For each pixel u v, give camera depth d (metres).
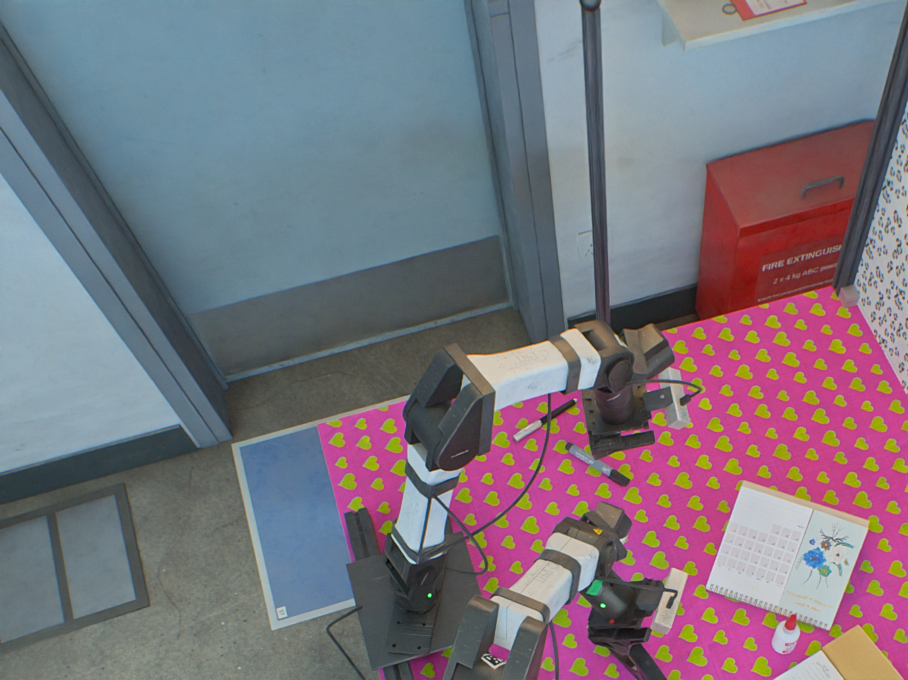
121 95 1.922
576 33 1.921
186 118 2.005
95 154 2.010
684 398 1.416
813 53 2.146
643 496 1.640
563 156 2.171
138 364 2.301
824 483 1.647
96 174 2.048
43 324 2.115
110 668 2.370
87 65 1.852
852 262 1.741
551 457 1.672
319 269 2.460
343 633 2.402
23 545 2.503
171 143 2.042
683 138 2.236
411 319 2.717
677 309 2.750
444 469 1.204
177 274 2.335
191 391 2.429
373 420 1.706
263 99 2.023
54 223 1.907
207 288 2.399
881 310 1.716
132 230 2.192
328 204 2.299
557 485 1.650
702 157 2.305
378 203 2.343
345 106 2.096
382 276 2.546
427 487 1.240
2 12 1.728
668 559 1.591
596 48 1.181
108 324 2.171
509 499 1.640
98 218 2.006
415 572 1.384
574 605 1.560
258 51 1.933
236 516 2.538
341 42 1.971
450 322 2.789
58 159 1.861
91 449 2.488
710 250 2.475
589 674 1.512
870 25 2.130
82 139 1.974
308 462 2.598
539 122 2.064
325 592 2.443
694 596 1.564
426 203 2.388
